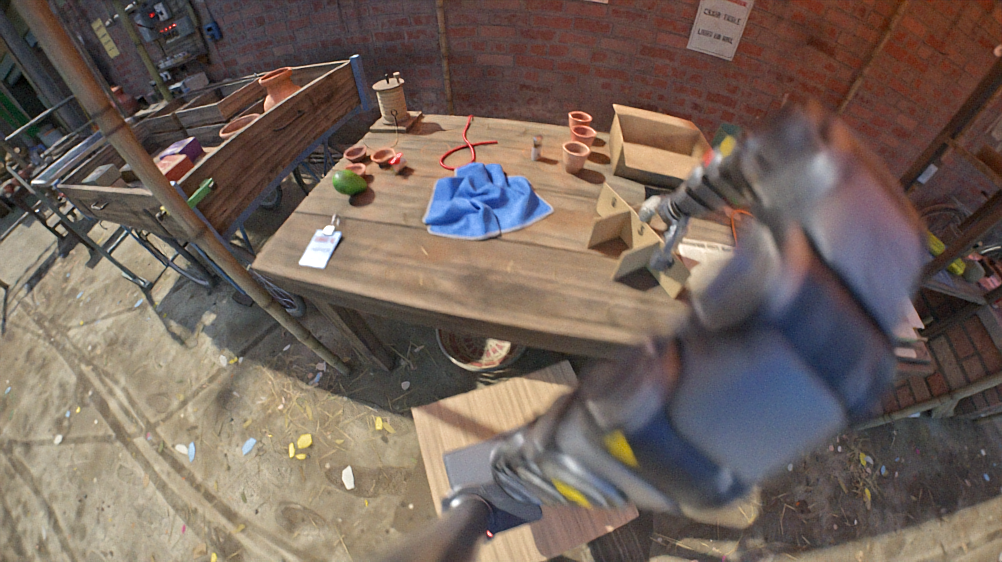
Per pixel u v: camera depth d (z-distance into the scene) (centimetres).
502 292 56.7
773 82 131.4
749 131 19.1
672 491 8.5
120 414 89.4
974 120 78.6
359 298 57.6
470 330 61.0
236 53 167.5
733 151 19.7
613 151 83.9
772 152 11.6
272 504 83.0
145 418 91.7
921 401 65.8
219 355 118.5
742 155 17.0
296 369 119.2
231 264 57.6
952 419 85.5
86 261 153.0
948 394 54.7
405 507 89.2
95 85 21.7
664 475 8.3
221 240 68.2
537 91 177.2
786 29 106.6
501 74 171.9
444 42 153.0
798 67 118.9
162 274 148.4
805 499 82.2
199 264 118.8
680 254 63.8
